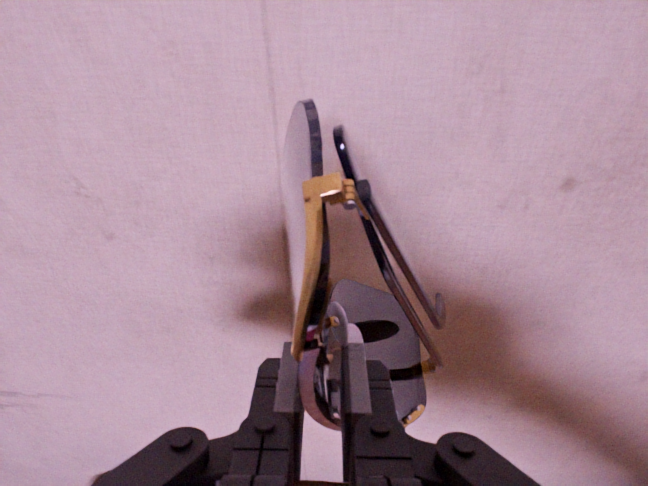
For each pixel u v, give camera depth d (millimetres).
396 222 249
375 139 216
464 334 311
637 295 275
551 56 186
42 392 401
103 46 194
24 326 336
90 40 193
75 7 184
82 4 183
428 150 218
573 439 400
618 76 190
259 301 300
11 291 309
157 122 217
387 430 125
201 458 119
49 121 220
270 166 229
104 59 198
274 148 222
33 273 295
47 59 199
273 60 194
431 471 122
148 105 211
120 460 492
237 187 239
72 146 229
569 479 455
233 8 181
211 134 219
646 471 433
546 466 439
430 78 195
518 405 368
